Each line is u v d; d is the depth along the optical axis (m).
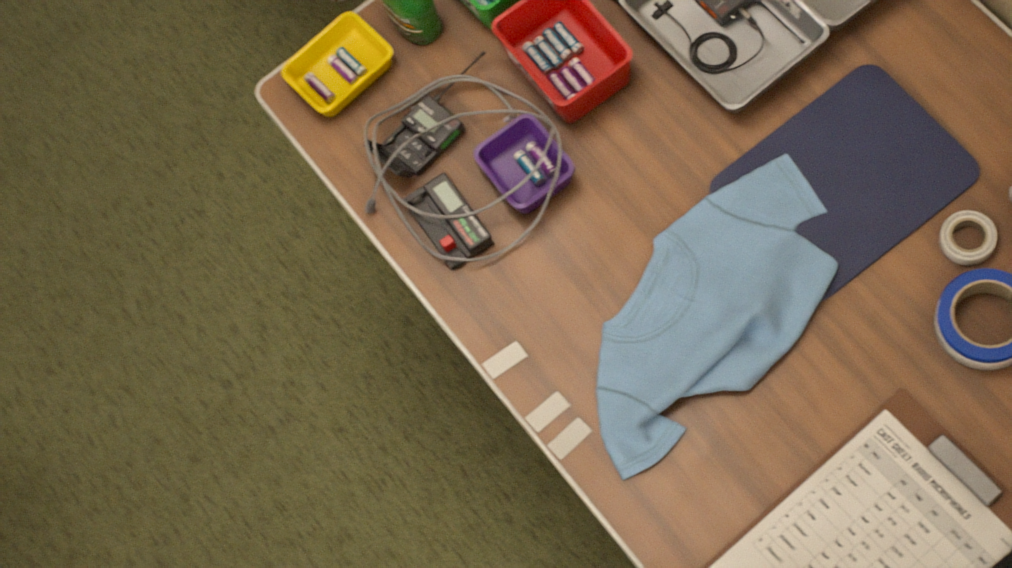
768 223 1.931
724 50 2.027
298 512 2.686
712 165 1.977
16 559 2.738
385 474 2.685
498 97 2.059
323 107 2.090
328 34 2.099
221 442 2.752
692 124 2.001
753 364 1.859
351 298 2.807
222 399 2.780
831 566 1.781
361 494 2.679
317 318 2.805
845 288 1.895
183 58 3.037
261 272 2.853
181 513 2.719
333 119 2.087
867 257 1.899
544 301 1.950
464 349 1.945
